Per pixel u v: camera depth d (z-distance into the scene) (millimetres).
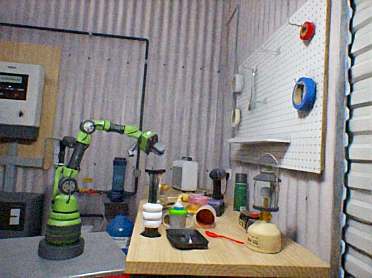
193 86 2429
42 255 1144
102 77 2354
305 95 965
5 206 1971
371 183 672
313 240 983
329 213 911
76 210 1231
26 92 2088
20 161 2176
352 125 752
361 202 711
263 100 1428
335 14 955
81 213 2201
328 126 939
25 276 983
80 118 2315
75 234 1196
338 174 761
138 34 2392
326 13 949
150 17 2409
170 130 2377
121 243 1925
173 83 2401
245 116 1715
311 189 1004
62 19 2331
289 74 1177
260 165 1523
